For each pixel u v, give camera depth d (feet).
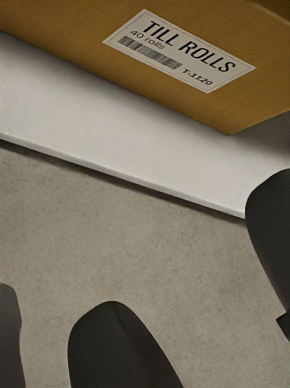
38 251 2.905
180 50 2.089
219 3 1.853
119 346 0.558
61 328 2.891
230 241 3.444
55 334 2.872
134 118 2.372
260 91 2.234
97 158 2.264
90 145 2.260
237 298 3.394
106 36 2.093
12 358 0.241
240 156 2.585
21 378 0.238
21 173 2.936
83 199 3.064
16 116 2.144
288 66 2.075
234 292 3.392
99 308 0.595
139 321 0.593
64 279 2.941
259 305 3.456
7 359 0.239
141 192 3.230
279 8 1.877
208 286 3.320
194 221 3.354
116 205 3.145
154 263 3.188
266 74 2.135
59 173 3.029
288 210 0.513
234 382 3.285
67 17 2.038
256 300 3.452
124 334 0.566
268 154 2.660
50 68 2.241
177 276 3.239
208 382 3.211
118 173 2.312
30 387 2.776
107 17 2.001
